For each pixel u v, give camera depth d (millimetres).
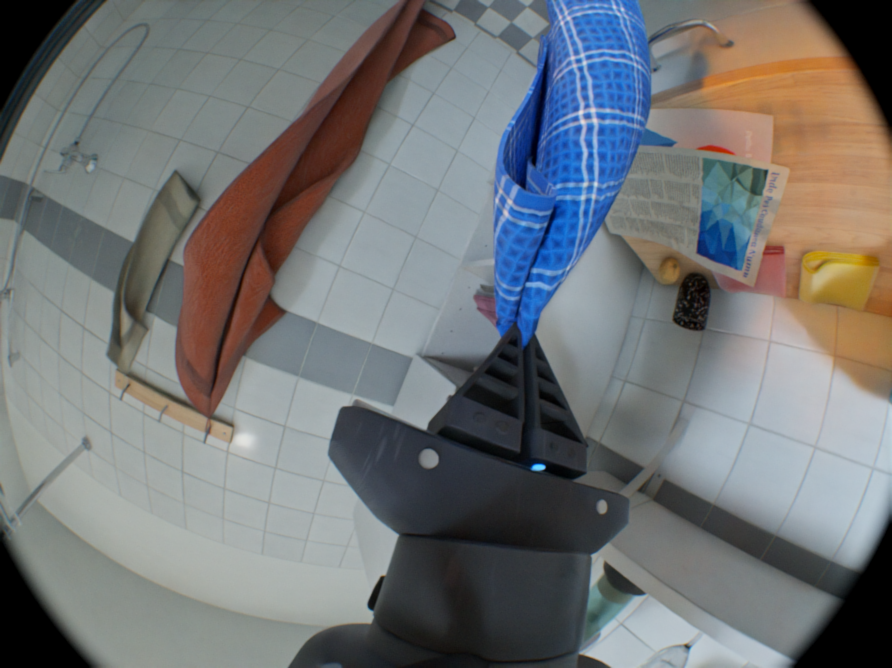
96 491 335
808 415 148
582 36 90
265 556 648
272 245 506
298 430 662
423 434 76
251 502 618
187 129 413
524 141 132
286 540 671
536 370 122
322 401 678
